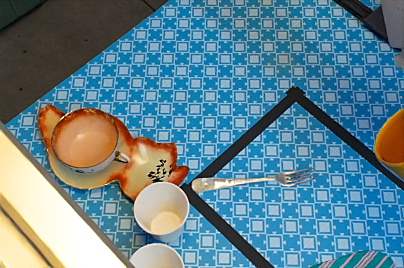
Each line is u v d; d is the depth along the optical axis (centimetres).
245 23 110.0
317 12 110.6
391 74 104.2
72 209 12.1
